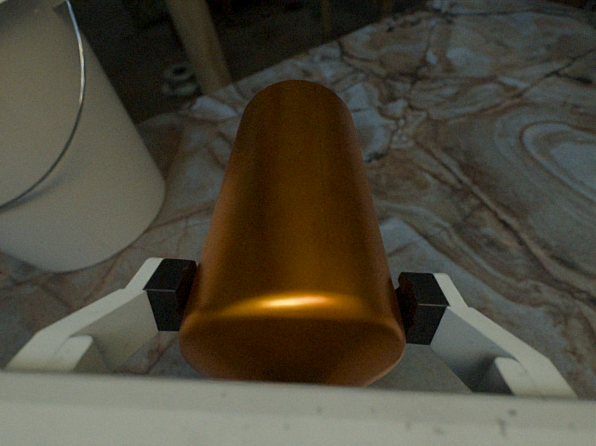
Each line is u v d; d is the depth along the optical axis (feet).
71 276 1.263
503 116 1.516
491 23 2.079
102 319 0.247
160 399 0.166
